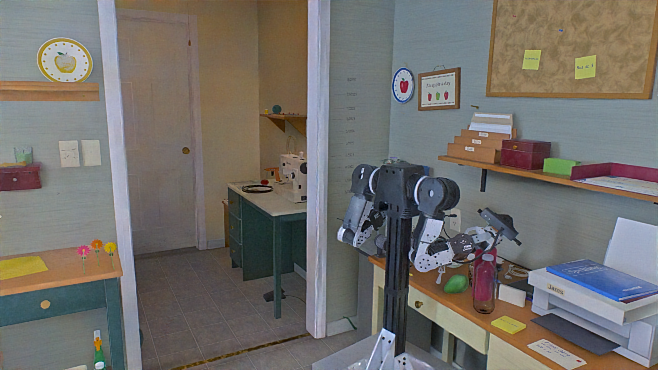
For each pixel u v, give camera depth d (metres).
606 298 1.246
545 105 1.808
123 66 3.756
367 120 2.652
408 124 2.577
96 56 1.935
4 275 1.699
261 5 4.015
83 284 1.717
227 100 4.136
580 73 1.651
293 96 3.574
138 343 2.238
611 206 1.612
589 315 1.355
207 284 3.504
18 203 1.897
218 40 4.000
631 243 1.502
